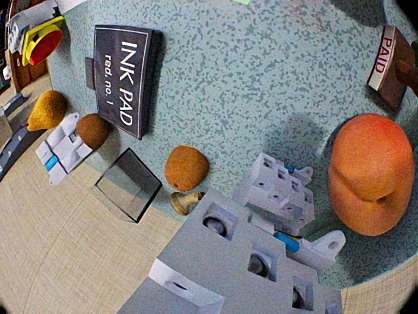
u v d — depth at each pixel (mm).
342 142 68
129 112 145
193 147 167
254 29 76
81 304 144
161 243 292
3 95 395
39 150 134
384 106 57
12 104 335
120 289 203
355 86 66
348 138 63
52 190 274
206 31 87
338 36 52
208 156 168
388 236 57
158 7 80
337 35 52
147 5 80
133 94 128
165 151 189
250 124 125
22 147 276
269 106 109
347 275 85
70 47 124
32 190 243
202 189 213
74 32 107
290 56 79
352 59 56
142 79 114
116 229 282
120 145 221
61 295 133
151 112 156
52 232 214
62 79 173
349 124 68
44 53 94
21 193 218
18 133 276
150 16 87
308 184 140
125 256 252
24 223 181
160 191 266
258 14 67
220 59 99
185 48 101
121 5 81
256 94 107
